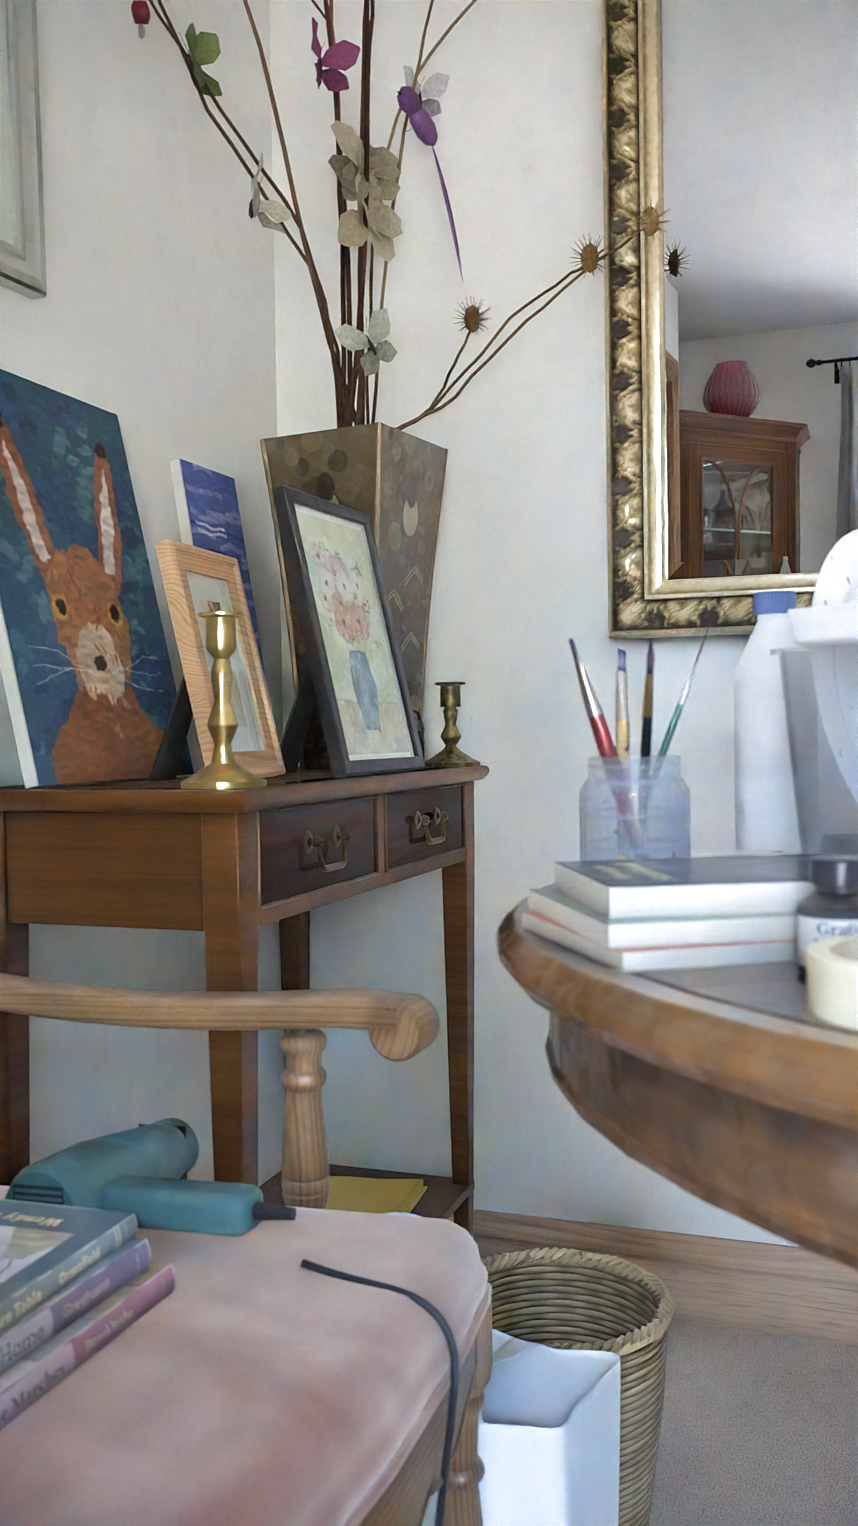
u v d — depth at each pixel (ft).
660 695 6.025
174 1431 2.279
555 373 6.145
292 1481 2.205
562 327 6.126
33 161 4.657
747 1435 5.042
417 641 6.008
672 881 2.172
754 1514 4.537
